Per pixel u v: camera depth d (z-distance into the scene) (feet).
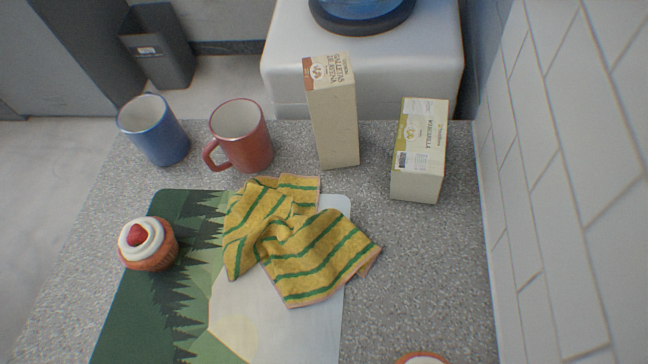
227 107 1.897
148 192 2.026
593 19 0.876
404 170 1.617
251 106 1.895
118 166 2.145
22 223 5.698
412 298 1.579
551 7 1.103
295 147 2.065
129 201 2.010
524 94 1.291
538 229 1.140
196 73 6.996
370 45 2.026
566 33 1.004
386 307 1.573
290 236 1.636
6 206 5.903
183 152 2.092
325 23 2.081
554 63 1.069
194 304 1.673
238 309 1.638
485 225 1.697
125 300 1.721
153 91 6.880
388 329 1.528
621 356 0.738
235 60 7.055
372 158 1.967
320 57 1.584
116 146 2.227
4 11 4.821
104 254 1.862
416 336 1.503
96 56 5.772
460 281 1.592
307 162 2.003
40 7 4.832
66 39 5.230
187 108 6.550
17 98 6.277
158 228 1.660
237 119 1.980
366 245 1.677
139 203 1.996
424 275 1.623
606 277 0.793
